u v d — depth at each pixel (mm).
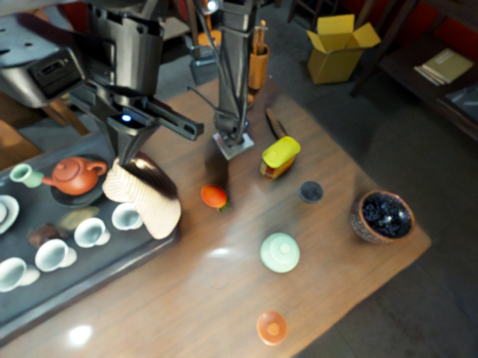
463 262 1187
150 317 470
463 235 1247
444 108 1250
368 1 1480
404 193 1357
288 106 715
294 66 1846
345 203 574
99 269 472
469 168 1426
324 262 514
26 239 503
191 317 470
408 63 1410
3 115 1454
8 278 434
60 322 468
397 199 502
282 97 732
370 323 1074
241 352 443
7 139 623
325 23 1600
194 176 611
